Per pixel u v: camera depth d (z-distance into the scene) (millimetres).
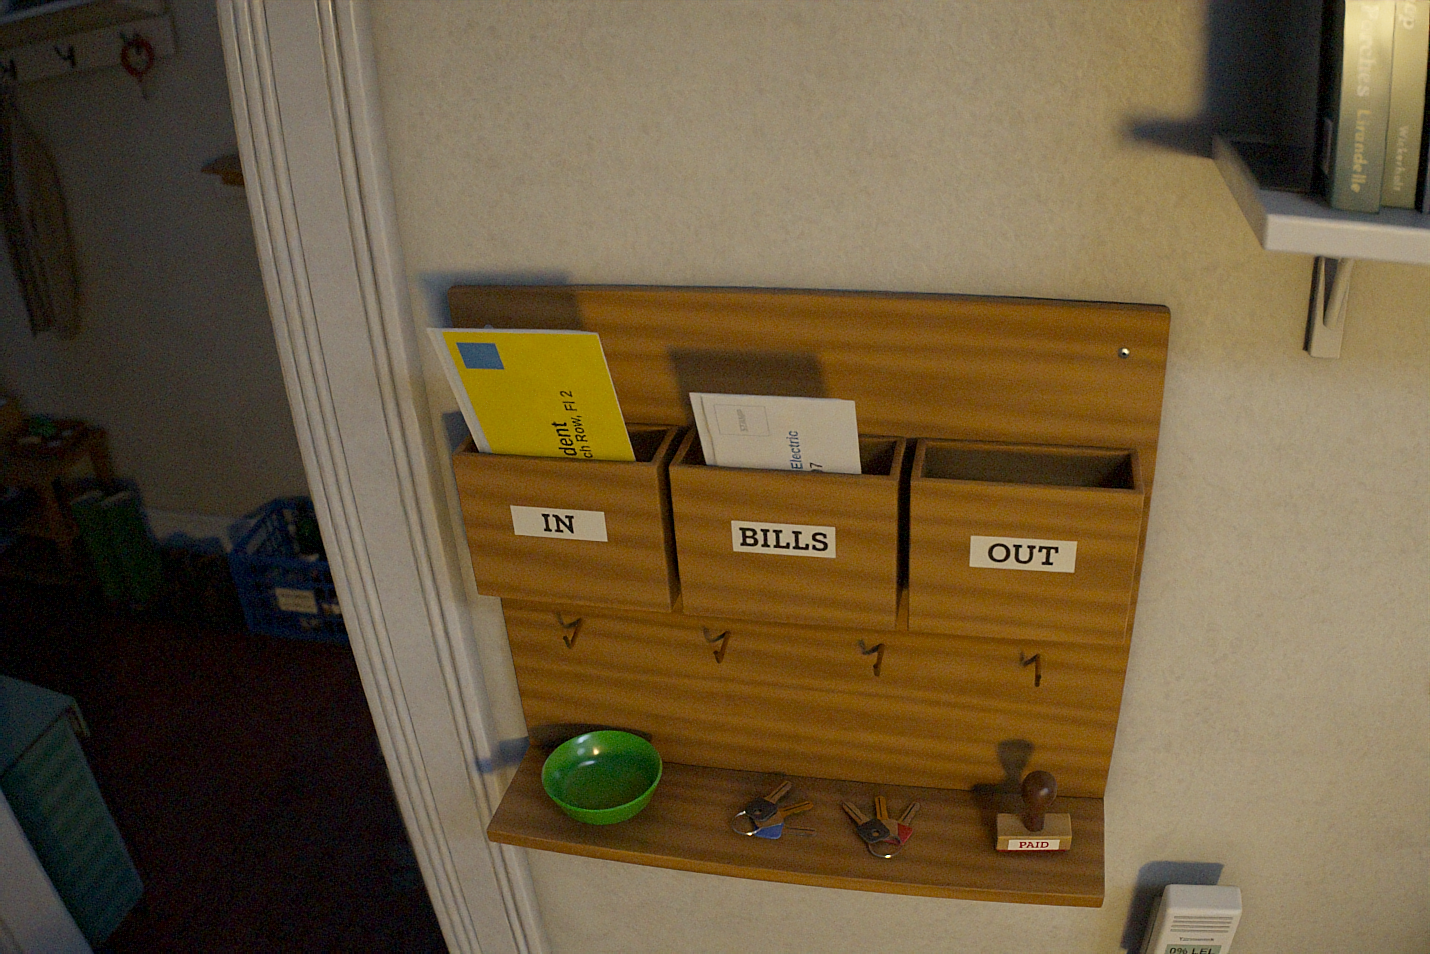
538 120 795
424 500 945
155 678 3127
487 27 769
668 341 840
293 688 3081
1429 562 803
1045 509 771
